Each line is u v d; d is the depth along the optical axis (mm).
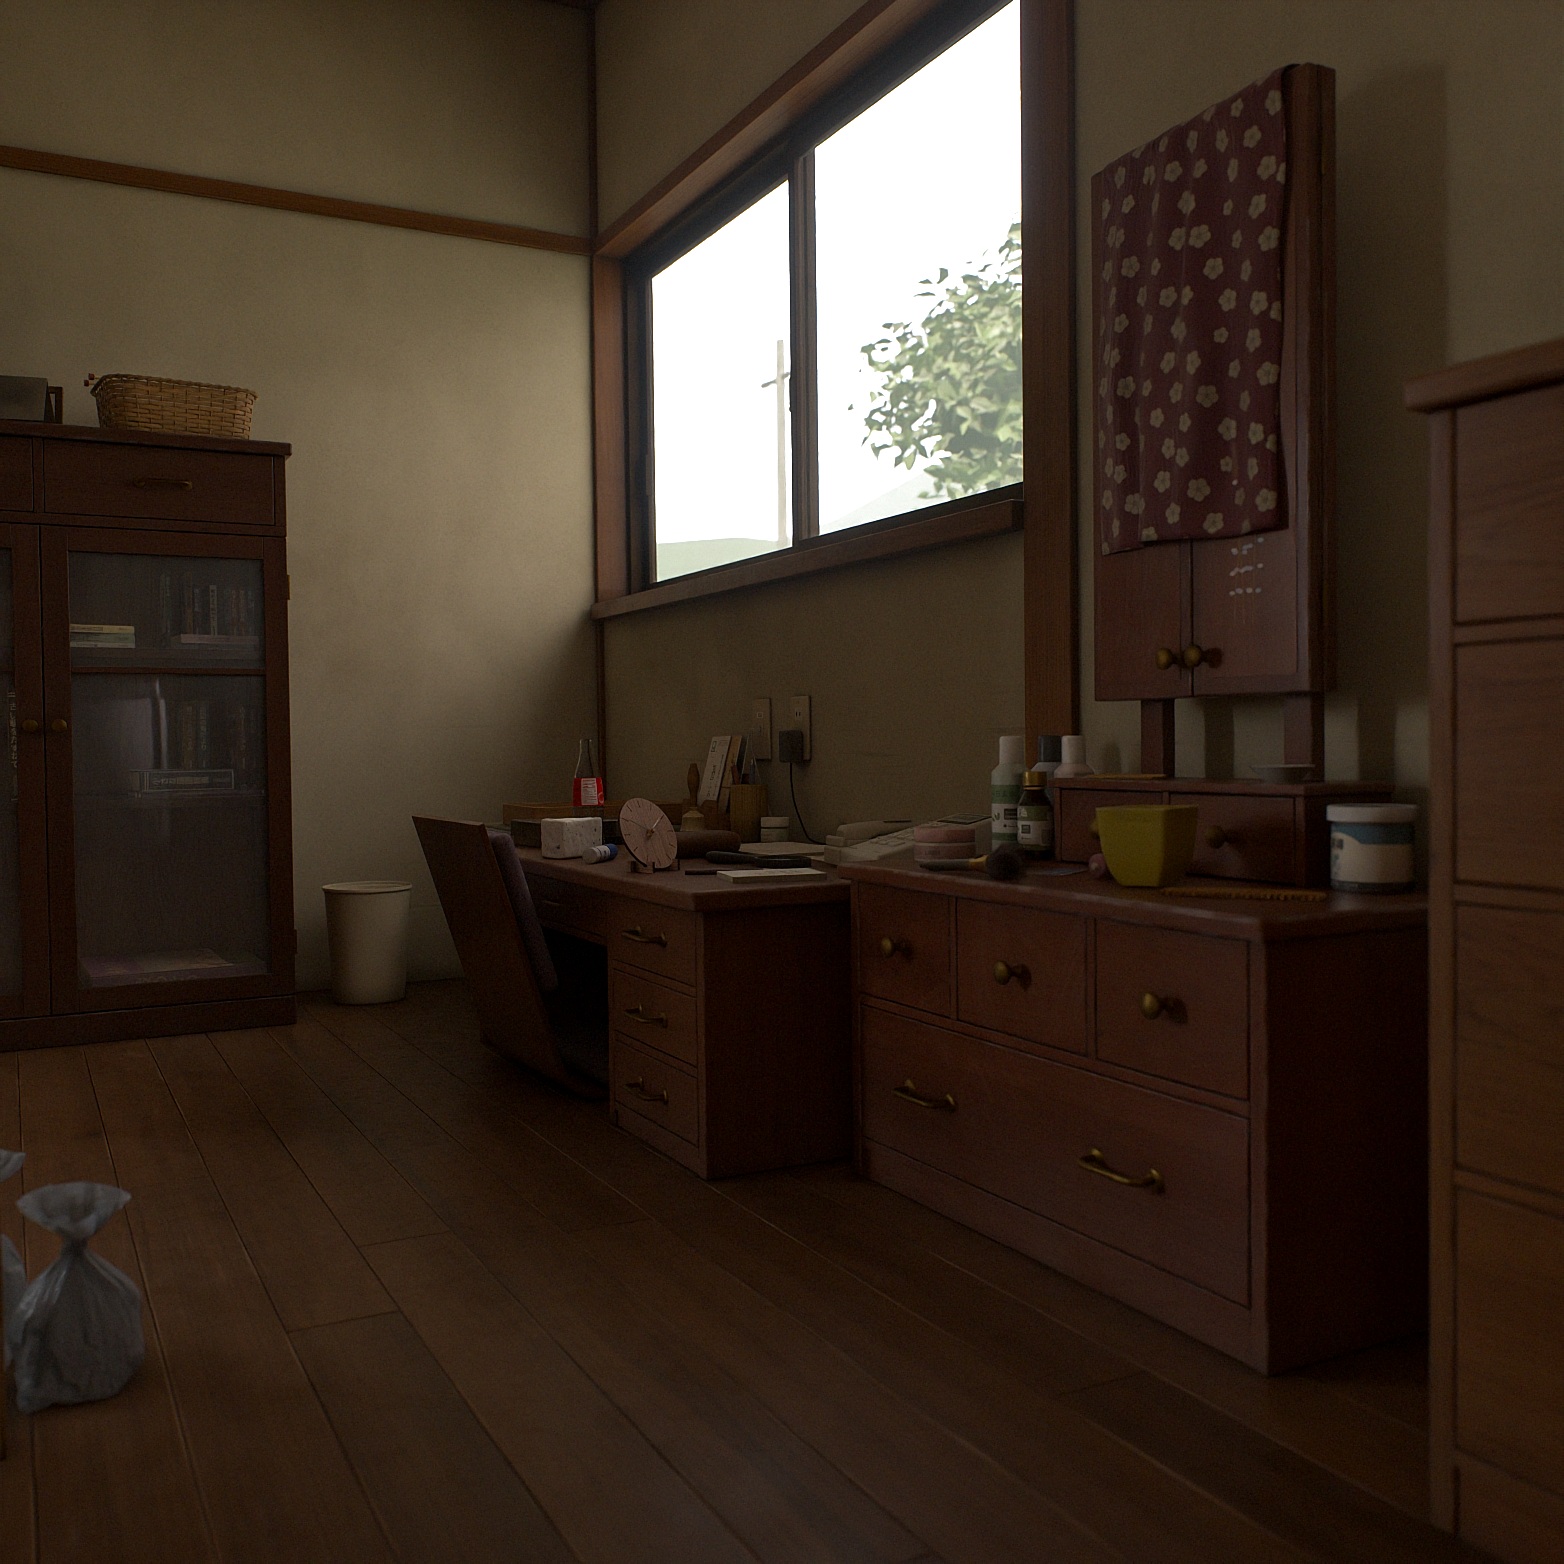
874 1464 1216
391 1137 2254
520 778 3862
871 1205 1895
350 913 3393
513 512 3841
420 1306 1572
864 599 2752
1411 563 1683
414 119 3704
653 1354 1441
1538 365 997
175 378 3451
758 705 3131
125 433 2997
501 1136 2252
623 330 3960
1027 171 2265
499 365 3818
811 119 3038
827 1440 1259
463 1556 1086
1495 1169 1057
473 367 3785
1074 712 2206
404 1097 2510
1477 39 1594
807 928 2076
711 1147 2011
